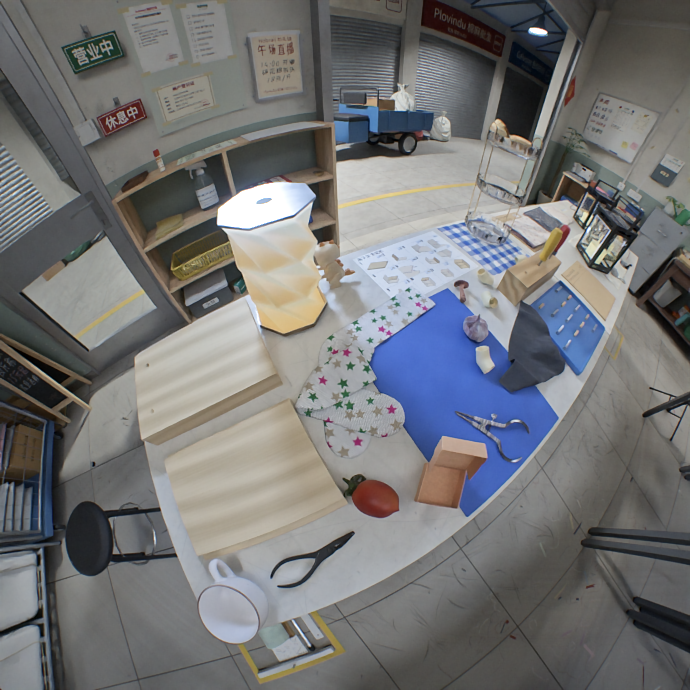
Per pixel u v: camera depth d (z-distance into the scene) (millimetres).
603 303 567
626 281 662
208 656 434
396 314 520
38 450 704
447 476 344
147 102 495
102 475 867
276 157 1044
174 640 447
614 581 485
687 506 553
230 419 405
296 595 239
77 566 323
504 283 550
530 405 402
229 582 206
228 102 686
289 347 488
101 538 406
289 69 675
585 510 757
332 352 473
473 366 455
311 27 536
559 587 558
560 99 1259
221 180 985
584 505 774
